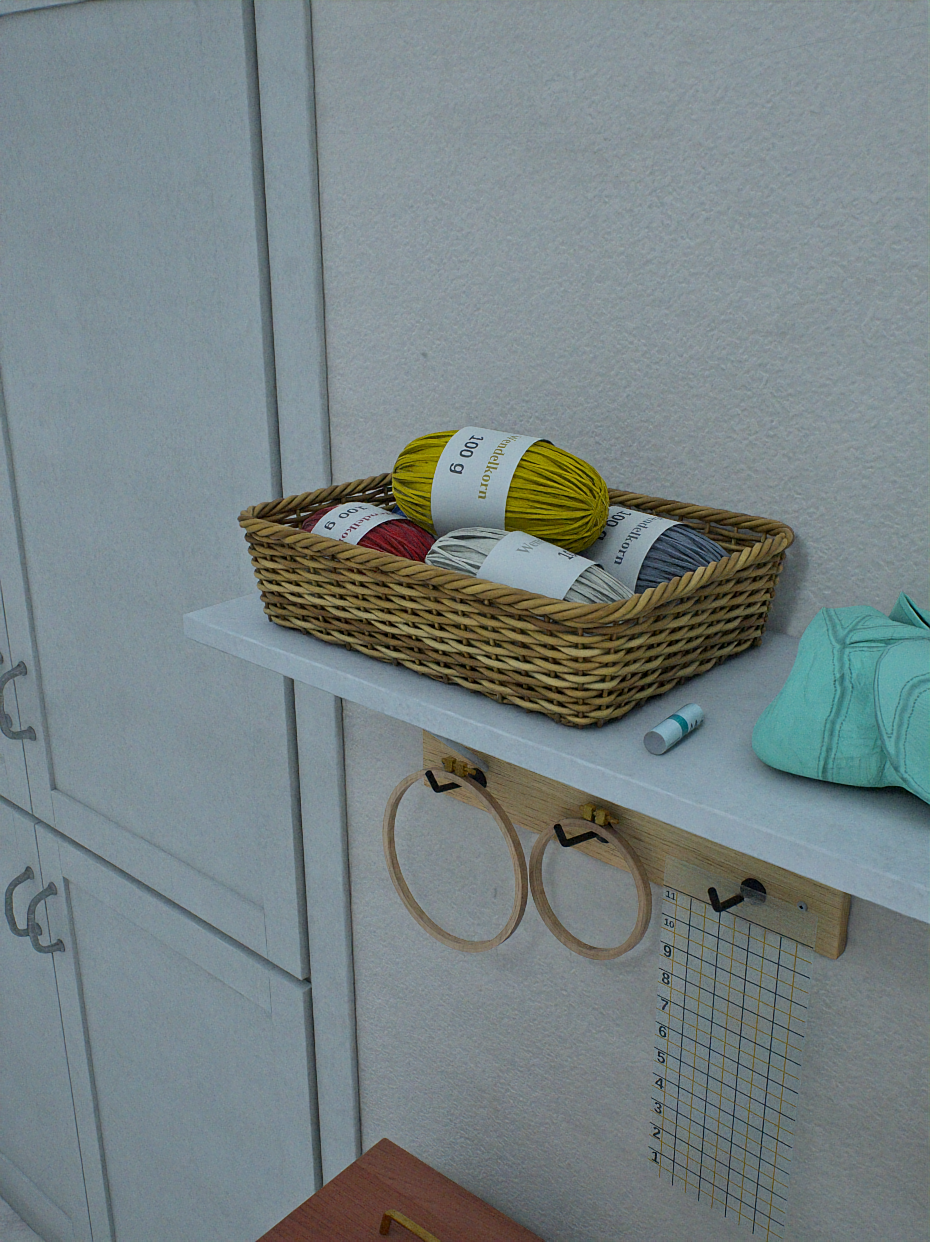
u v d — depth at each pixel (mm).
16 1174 2203
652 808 671
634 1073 1108
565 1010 1148
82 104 1271
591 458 965
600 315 925
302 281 1118
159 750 1501
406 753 1207
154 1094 1756
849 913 912
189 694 1423
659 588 718
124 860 1619
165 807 1527
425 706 775
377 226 1054
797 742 652
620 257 900
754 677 810
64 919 1790
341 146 1058
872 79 749
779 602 885
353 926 1342
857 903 905
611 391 936
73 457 1461
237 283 1166
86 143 1284
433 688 797
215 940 1512
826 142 778
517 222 954
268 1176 1592
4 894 1935
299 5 1034
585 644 704
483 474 806
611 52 863
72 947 1800
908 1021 902
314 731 1281
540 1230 1258
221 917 1488
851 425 814
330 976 1378
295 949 1395
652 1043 1083
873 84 749
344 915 1331
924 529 799
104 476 1426
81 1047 1866
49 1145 2080
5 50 1340
